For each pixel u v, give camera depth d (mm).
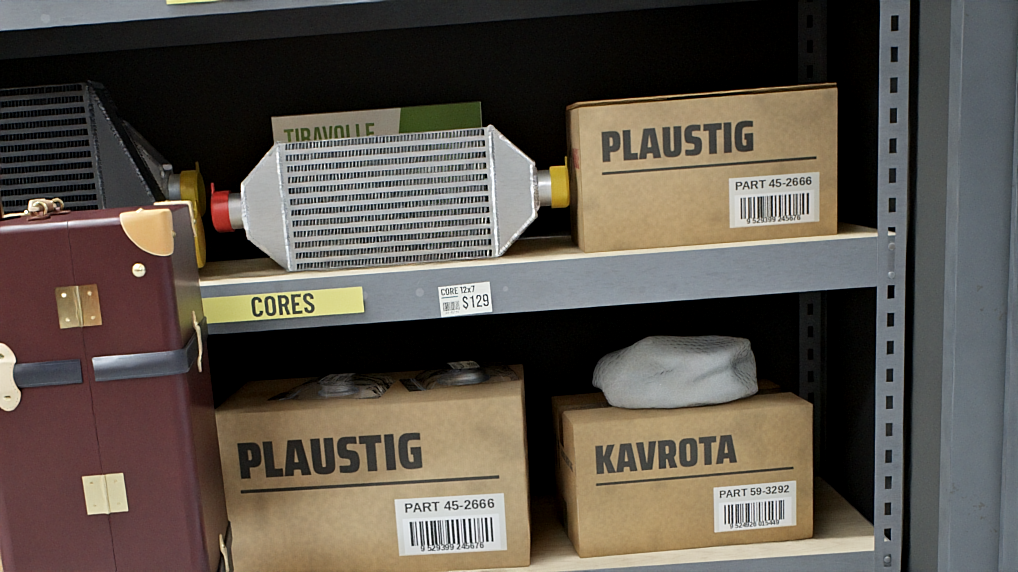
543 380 2507
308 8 2321
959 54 1705
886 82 1896
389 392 2160
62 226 1569
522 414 2101
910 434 2042
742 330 2480
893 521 2064
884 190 1935
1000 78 1706
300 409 2081
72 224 1570
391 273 1972
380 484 2102
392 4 2318
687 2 2314
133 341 1609
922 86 1887
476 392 2107
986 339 1793
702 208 2024
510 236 2088
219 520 1889
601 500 2124
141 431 1637
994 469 1839
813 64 2341
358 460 2094
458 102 2378
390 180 2069
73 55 2362
